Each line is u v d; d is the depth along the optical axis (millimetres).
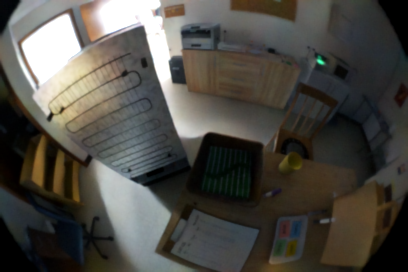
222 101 1880
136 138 609
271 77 1356
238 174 460
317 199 343
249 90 1643
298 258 184
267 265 220
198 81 1845
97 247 572
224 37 1547
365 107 931
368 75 584
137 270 539
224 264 257
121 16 1460
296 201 371
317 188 376
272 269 199
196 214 400
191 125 1631
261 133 1468
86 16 854
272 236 303
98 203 985
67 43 1447
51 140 730
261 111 1701
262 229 332
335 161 1027
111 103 413
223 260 269
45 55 981
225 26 1403
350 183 309
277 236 296
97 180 1174
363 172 708
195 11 1328
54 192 563
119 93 384
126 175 824
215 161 504
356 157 920
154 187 1152
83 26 977
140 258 646
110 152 588
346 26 412
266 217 361
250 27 1287
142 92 451
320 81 1046
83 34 1061
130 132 562
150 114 545
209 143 574
